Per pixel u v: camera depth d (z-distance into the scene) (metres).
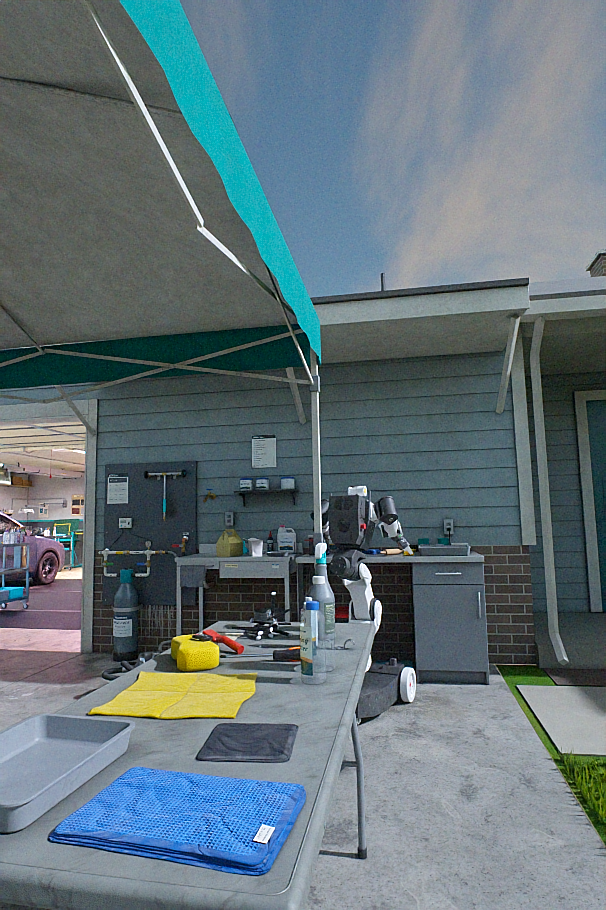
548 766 2.388
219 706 1.120
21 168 2.004
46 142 1.633
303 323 2.208
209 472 4.671
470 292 3.447
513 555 4.135
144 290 2.516
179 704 1.138
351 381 4.523
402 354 4.366
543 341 4.410
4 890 0.595
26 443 7.499
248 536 4.548
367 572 3.308
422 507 4.302
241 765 0.857
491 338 4.008
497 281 3.395
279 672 1.379
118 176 1.719
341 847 1.834
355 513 3.212
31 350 3.024
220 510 4.613
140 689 1.243
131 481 4.771
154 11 0.886
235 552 4.142
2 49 1.231
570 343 4.473
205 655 1.406
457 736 2.748
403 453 4.387
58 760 0.876
